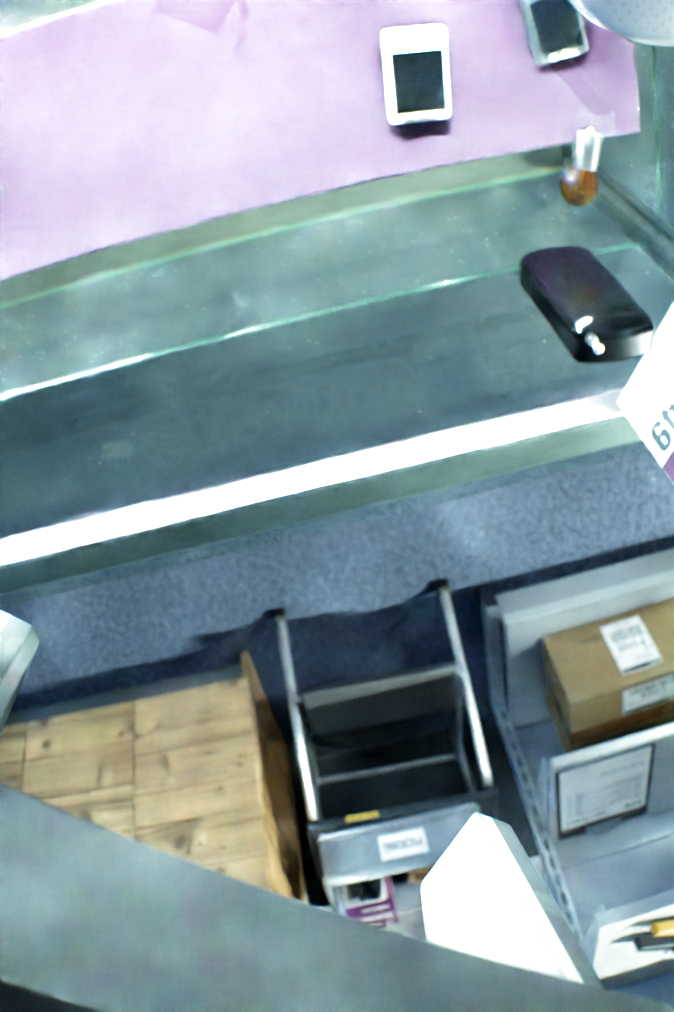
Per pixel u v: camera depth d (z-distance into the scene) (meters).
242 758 1.893
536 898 0.128
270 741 2.152
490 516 1.984
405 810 1.849
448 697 1.984
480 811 1.890
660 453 0.542
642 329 0.438
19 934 0.060
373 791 2.267
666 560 2.084
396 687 1.934
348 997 0.071
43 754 1.996
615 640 1.989
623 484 1.979
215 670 2.179
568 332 0.451
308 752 2.084
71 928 0.064
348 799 2.263
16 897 0.064
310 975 0.072
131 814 1.829
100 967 0.062
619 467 1.945
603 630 2.020
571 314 0.449
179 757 1.925
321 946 0.076
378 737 2.382
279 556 1.974
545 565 2.110
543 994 0.083
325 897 2.059
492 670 2.216
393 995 0.074
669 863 1.896
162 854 0.078
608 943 1.489
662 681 1.898
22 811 0.073
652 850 1.933
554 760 1.794
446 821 1.827
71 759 1.971
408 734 2.370
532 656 2.101
